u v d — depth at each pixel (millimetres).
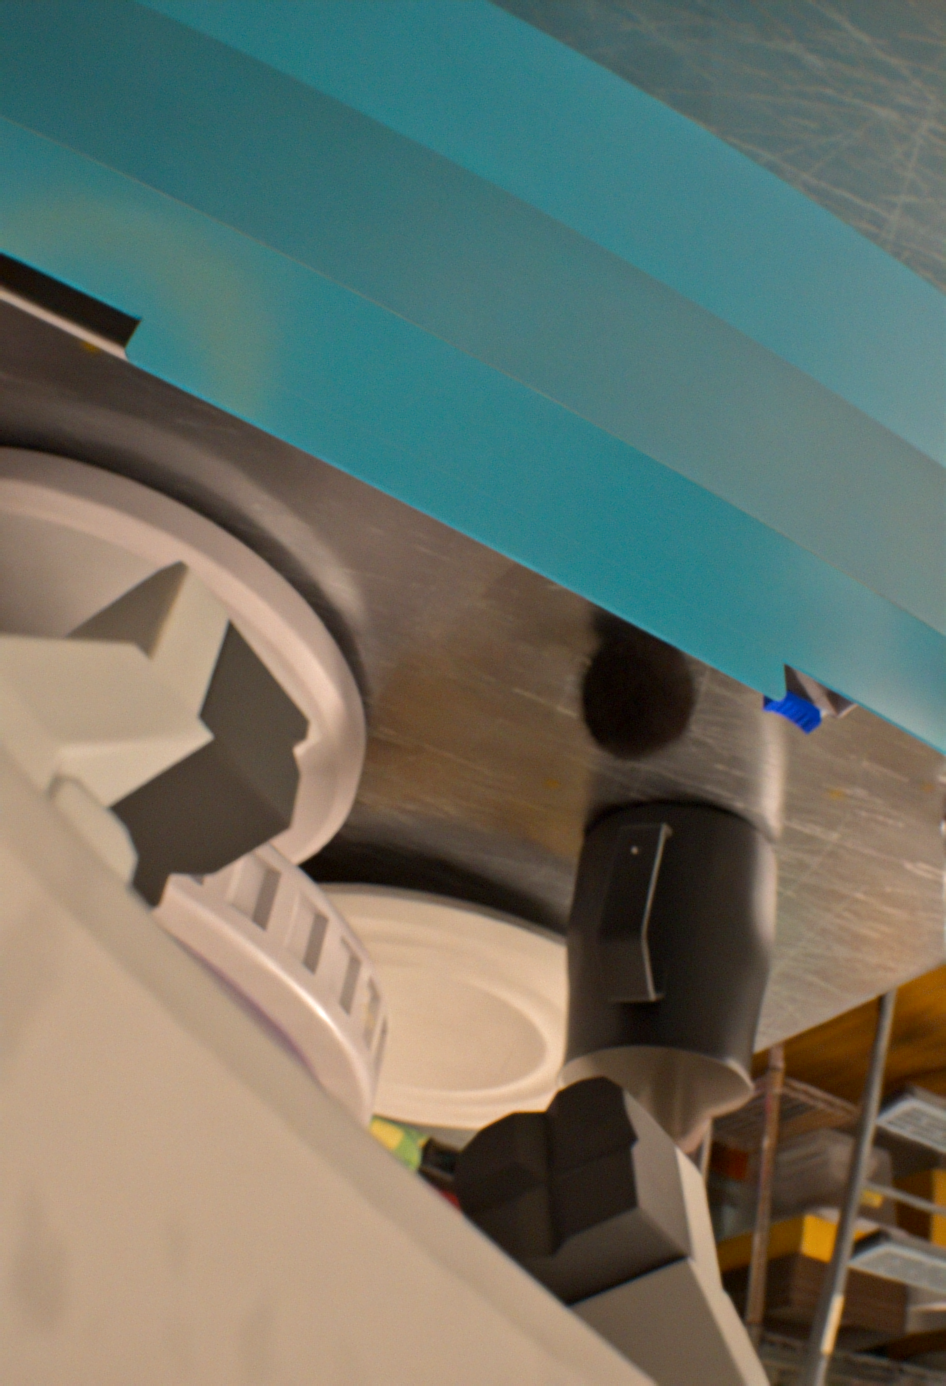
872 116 334
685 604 190
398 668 533
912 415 318
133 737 73
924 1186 2558
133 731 74
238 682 92
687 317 279
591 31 330
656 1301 106
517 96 305
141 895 90
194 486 478
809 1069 2658
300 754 539
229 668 91
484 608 501
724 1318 105
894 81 324
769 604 202
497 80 305
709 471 220
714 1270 110
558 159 297
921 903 597
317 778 550
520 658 518
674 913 530
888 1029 2224
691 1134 549
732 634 192
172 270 177
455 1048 716
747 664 189
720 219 321
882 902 601
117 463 475
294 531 487
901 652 216
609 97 329
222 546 479
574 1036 525
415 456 179
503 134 292
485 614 503
